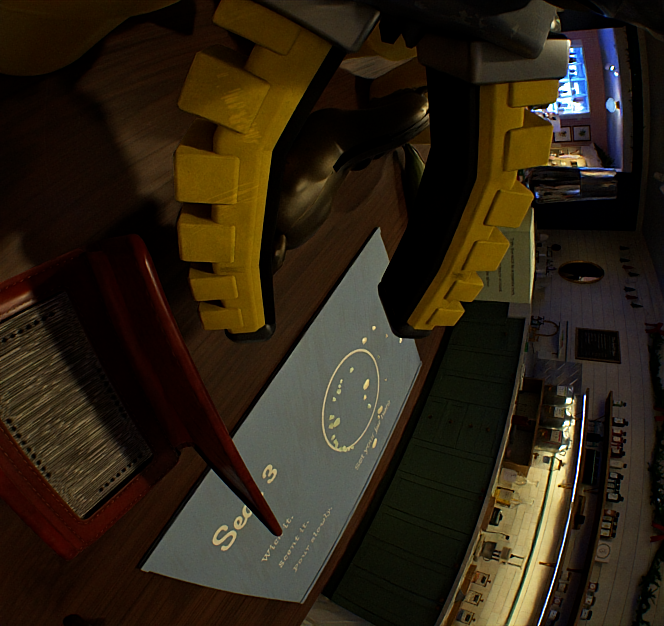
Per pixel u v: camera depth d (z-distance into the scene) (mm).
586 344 3180
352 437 280
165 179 138
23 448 86
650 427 2191
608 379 2771
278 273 201
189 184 54
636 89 2743
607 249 4045
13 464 81
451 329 3554
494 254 77
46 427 95
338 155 133
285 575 218
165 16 121
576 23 2707
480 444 2413
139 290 76
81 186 108
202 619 157
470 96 50
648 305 3082
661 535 1451
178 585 146
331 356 246
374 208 289
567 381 2968
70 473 100
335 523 271
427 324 95
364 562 2047
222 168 53
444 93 58
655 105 2565
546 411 2638
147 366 130
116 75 110
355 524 310
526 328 3014
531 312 3686
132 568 125
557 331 3309
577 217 4516
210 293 73
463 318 3522
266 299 80
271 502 202
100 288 114
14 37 52
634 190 3660
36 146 91
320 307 233
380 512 2316
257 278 74
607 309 3365
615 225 4184
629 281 3454
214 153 52
